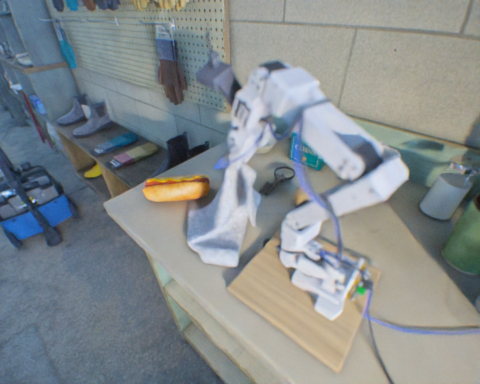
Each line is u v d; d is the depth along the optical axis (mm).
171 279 852
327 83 656
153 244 466
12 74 2438
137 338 1159
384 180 209
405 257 435
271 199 567
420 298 375
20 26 1595
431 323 345
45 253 1558
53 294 1336
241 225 495
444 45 467
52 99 1916
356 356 315
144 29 1026
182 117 1196
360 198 227
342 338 323
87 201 1966
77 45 1564
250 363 652
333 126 257
